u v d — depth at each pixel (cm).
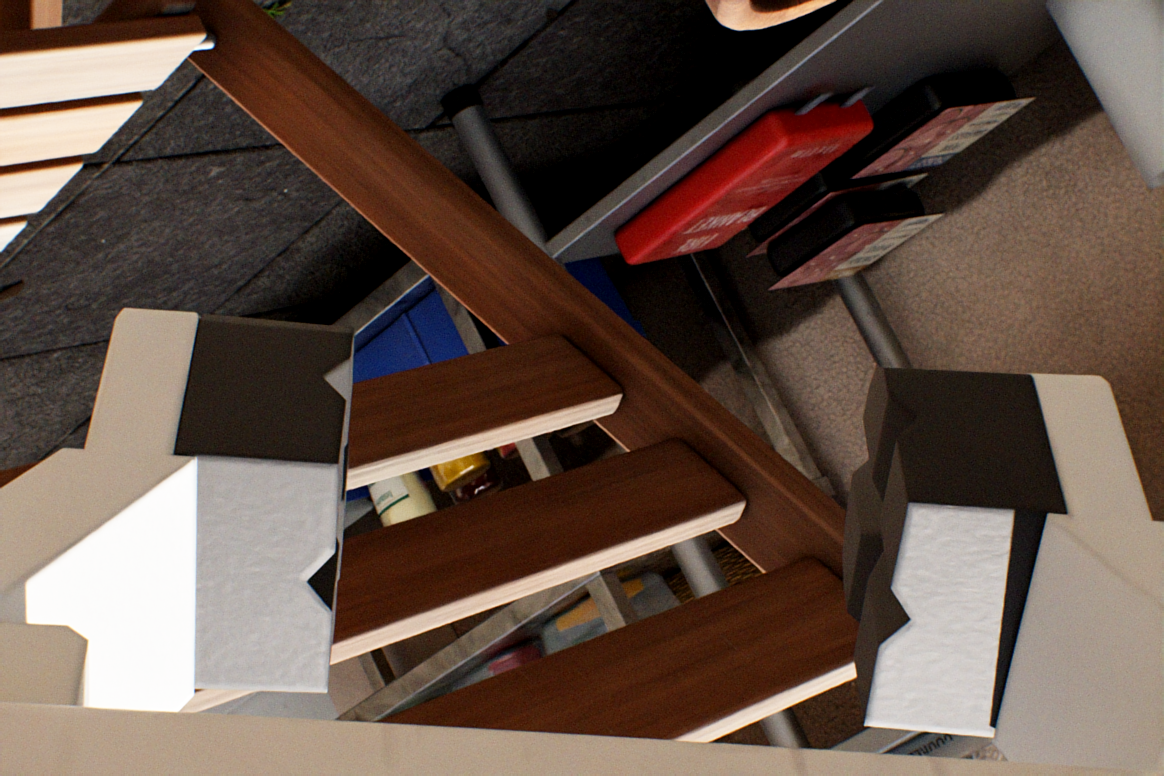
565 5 290.5
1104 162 316.3
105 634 15.1
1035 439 16.3
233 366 16.1
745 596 105.0
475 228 118.9
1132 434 319.7
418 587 98.0
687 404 112.7
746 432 112.4
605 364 115.2
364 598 96.4
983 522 15.8
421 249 121.4
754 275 350.3
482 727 92.9
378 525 400.4
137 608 15.3
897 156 303.3
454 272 120.3
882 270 337.9
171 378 15.9
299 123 125.3
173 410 15.7
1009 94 307.6
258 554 15.8
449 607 98.3
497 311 118.9
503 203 294.3
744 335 347.2
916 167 313.2
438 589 98.4
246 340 16.3
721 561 332.7
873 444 17.0
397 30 271.6
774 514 110.4
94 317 311.3
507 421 109.2
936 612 16.1
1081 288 320.8
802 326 346.9
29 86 120.1
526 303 117.6
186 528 15.5
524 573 101.1
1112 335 319.3
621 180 361.6
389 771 12.1
